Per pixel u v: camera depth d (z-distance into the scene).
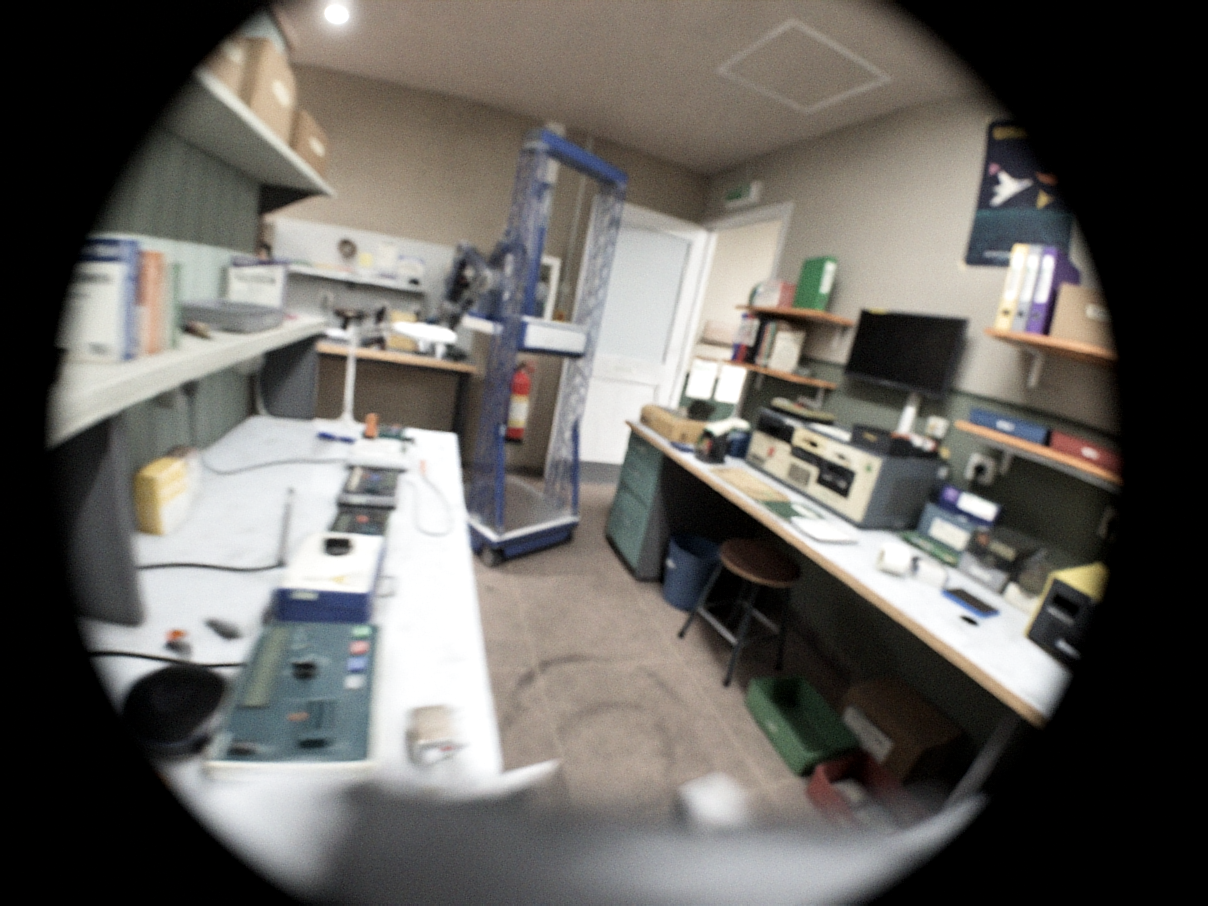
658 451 2.259
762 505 1.530
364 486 1.006
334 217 2.772
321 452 1.238
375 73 2.527
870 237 2.022
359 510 0.910
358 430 1.480
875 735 1.442
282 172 1.023
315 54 2.298
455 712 0.523
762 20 1.528
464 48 2.140
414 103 2.703
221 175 0.966
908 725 1.387
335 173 2.697
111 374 0.442
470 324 2.339
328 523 0.894
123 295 0.471
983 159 1.497
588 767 1.311
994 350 1.481
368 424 1.289
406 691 0.551
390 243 2.894
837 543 1.348
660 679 1.738
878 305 1.968
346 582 0.628
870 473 1.475
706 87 2.138
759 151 2.756
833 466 1.623
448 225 2.982
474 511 2.414
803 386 2.367
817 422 1.846
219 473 0.973
